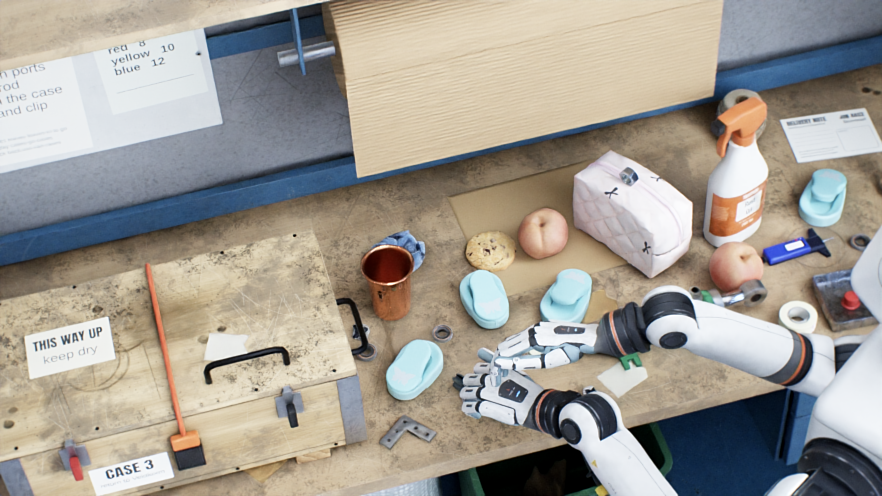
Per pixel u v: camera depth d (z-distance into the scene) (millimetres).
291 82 2558
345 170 2667
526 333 2152
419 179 2723
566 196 2672
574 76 2370
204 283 2352
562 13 2287
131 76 2438
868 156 2686
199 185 2667
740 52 2760
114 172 2600
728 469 3129
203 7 2083
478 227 2639
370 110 2318
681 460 3150
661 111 2754
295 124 2624
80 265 2644
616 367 2429
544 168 2720
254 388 2217
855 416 1732
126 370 2254
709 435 3185
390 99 2312
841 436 1744
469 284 2505
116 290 2355
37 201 2603
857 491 1732
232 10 2076
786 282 2517
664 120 2777
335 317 2292
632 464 2087
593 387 2403
